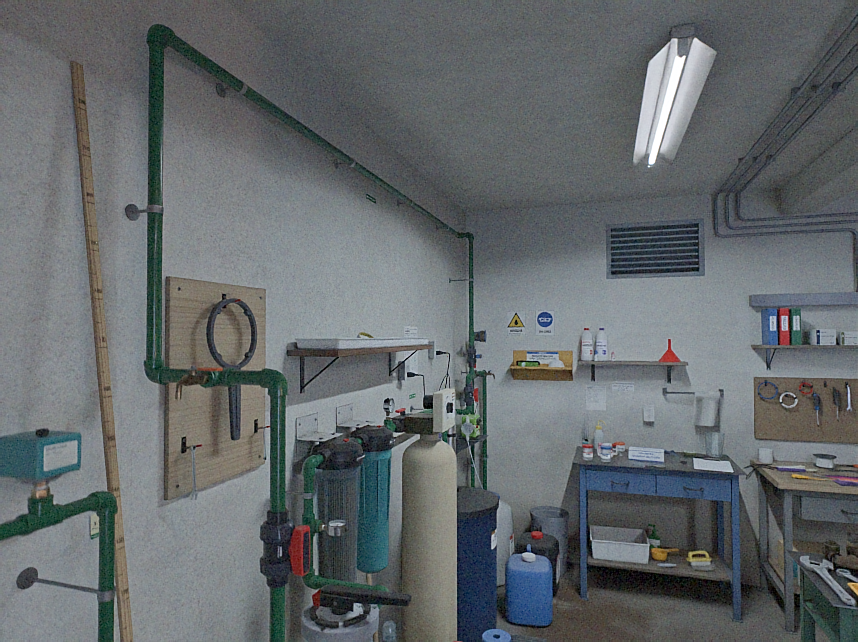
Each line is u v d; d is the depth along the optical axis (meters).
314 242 2.046
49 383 1.064
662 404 3.832
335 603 1.344
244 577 1.632
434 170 3.215
